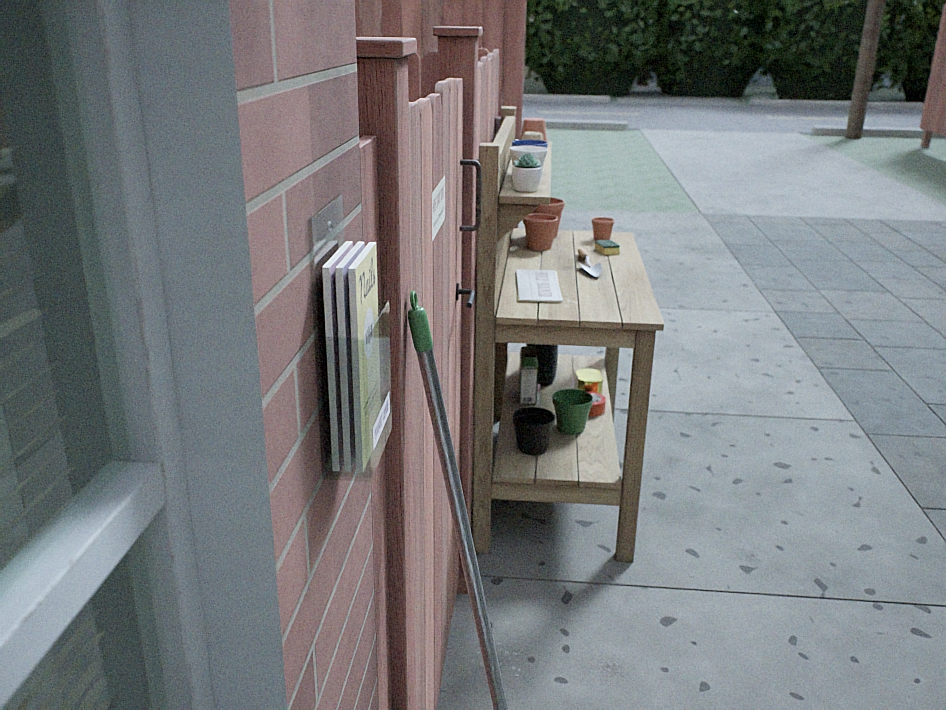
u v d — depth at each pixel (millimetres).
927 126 11773
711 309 5220
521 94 6297
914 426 3755
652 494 3189
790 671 2334
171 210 613
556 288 2735
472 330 2358
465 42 2046
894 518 3058
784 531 2971
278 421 708
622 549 2772
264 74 634
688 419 3788
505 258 3023
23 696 1041
